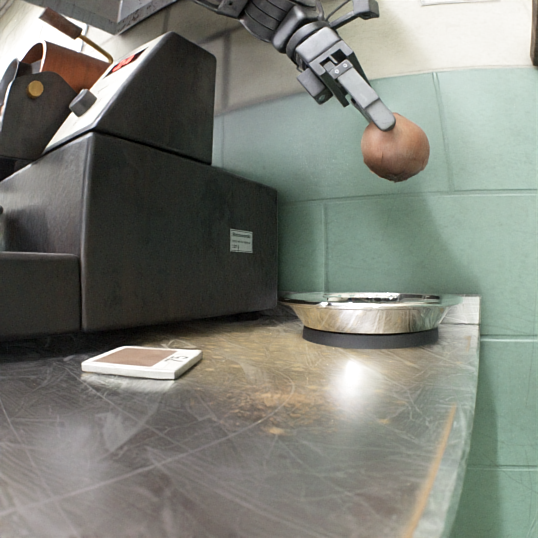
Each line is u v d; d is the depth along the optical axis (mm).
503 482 432
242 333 445
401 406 180
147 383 229
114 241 345
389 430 151
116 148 340
